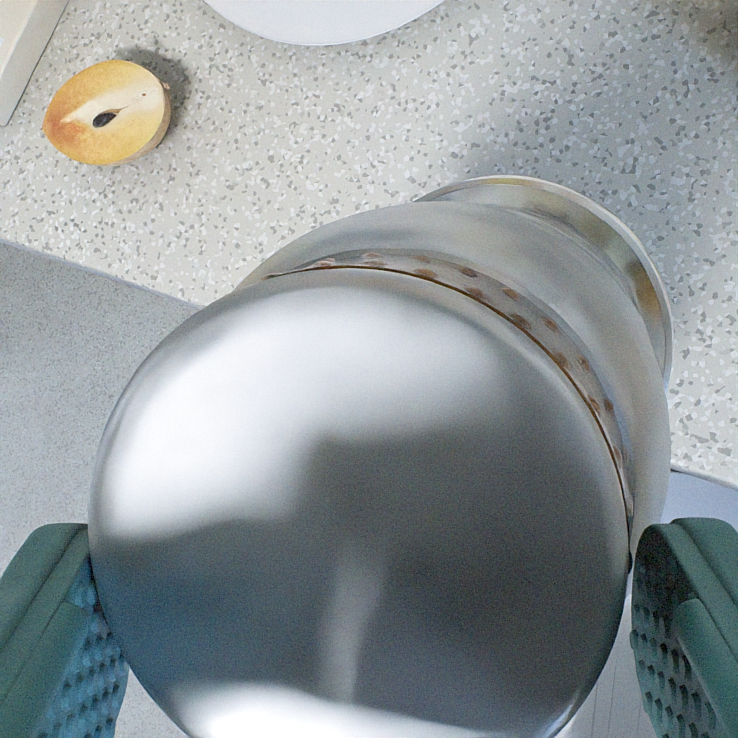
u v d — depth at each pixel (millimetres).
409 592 111
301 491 112
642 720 545
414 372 107
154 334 1348
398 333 107
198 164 496
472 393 106
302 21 461
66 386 1391
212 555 116
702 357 409
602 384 134
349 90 470
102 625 127
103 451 118
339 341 109
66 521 1376
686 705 114
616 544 105
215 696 118
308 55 479
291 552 114
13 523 1405
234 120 490
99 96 487
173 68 504
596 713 553
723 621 104
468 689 111
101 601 121
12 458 1413
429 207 157
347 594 113
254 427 113
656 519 146
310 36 458
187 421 114
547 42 440
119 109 484
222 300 112
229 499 115
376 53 467
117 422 117
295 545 113
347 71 471
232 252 486
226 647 117
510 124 443
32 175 529
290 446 112
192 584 117
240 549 115
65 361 1394
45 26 523
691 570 114
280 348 111
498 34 447
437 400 107
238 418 113
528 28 443
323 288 109
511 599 109
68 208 520
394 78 463
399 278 108
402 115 460
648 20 425
